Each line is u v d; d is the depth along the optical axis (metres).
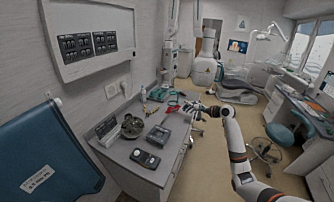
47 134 0.255
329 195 0.523
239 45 2.391
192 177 1.152
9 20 0.155
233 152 0.407
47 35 0.241
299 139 1.483
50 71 0.299
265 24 2.470
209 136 1.688
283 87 1.561
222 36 3.140
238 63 3.315
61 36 0.270
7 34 0.161
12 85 0.201
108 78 0.564
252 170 1.167
